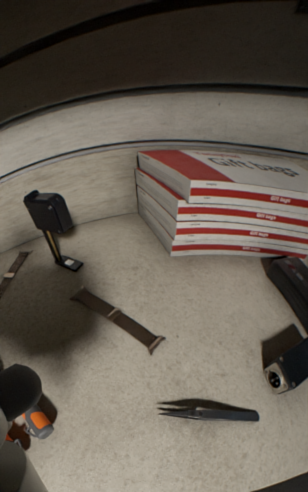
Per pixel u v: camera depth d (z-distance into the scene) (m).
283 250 0.087
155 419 0.182
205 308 0.168
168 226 0.155
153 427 0.182
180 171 0.078
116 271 0.220
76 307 0.236
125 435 0.193
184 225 0.134
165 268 0.193
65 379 0.228
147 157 0.097
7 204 0.216
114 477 0.191
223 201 0.079
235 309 0.150
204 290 0.169
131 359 0.200
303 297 0.078
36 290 0.266
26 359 0.253
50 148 0.123
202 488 0.151
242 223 0.094
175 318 0.184
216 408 0.156
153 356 0.191
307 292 0.072
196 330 0.172
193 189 0.082
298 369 0.091
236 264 0.146
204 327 0.168
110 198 0.199
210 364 0.163
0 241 0.288
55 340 0.241
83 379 0.219
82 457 0.207
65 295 0.245
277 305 0.118
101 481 0.195
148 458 0.180
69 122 0.081
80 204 0.217
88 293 0.230
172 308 0.186
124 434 0.193
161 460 0.174
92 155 0.128
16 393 0.092
